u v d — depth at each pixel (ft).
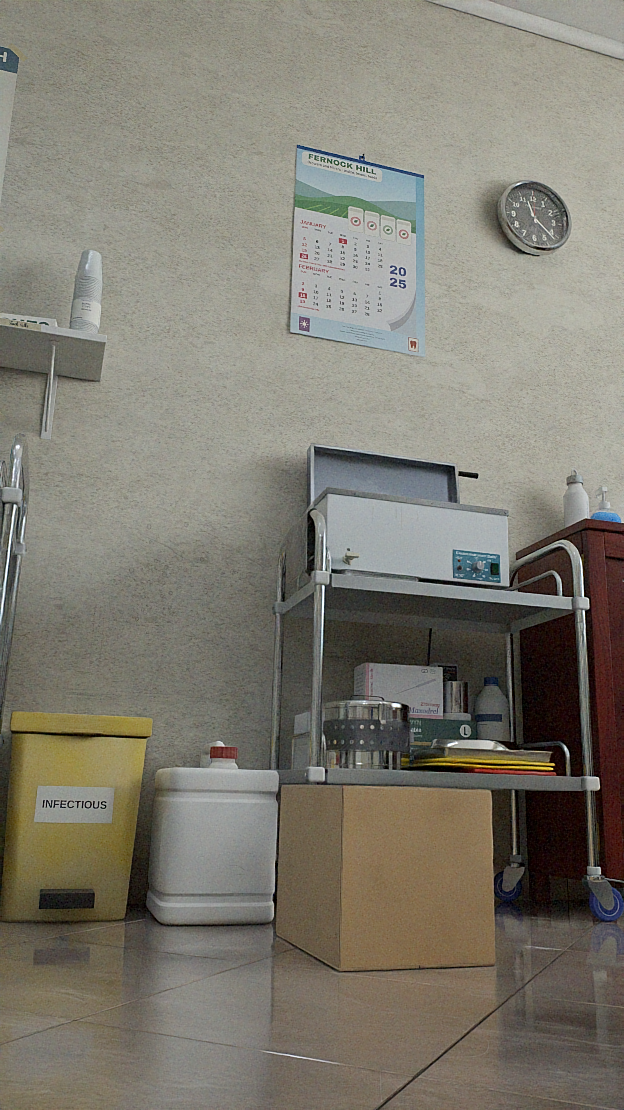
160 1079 2.595
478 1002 3.673
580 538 7.219
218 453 7.634
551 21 9.993
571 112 9.937
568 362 9.035
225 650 7.222
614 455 8.915
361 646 7.586
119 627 7.012
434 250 8.878
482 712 7.233
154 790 6.785
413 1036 3.130
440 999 3.710
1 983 3.793
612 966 4.554
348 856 4.361
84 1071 2.650
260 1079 2.619
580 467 8.751
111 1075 2.620
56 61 8.118
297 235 8.421
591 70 10.202
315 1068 2.737
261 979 4.012
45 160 7.835
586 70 10.177
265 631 7.364
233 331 7.972
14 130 7.817
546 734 7.410
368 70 9.203
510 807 7.433
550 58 10.050
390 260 8.676
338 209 8.641
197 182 8.247
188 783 5.716
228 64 8.688
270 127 8.651
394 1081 2.633
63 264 7.640
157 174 8.141
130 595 7.102
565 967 4.493
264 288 8.180
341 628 7.573
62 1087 2.504
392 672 6.967
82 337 6.760
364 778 5.939
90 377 7.395
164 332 7.766
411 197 8.947
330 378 8.152
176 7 8.672
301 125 8.770
